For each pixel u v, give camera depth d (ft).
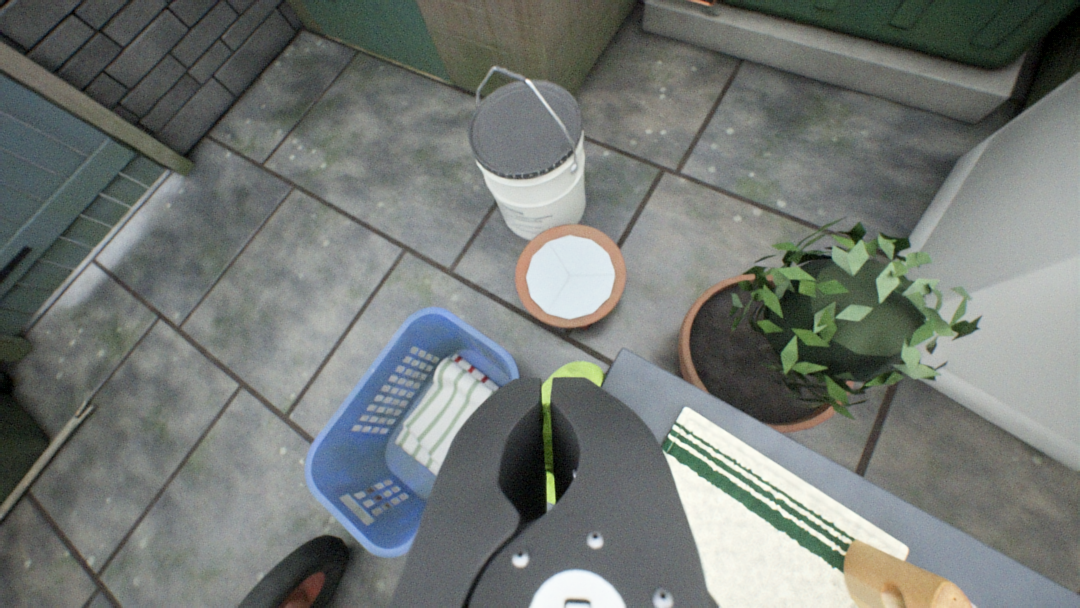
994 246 2.594
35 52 4.293
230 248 5.211
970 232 2.975
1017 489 3.204
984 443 3.333
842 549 1.256
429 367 4.281
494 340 4.266
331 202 5.199
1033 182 2.676
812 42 4.390
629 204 4.537
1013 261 2.333
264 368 4.576
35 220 4.709
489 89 5.142
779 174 4.377
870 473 3.386
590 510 0.293
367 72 5.873
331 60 6.075
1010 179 2.964
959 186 3.682
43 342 5.184
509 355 3.279
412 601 0.239
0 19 4.014
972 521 3.183
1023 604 1.163
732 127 4.653
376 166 5.277
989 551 1.211
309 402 4.361
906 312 1.740
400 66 5.817
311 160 5.486
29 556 4.285
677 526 0.277
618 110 4.974
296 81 6.045
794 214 4.207
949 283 2.777
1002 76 3.926
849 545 1.256
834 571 1.241
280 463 4.192
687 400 1.475
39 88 4.247
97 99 4.858
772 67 4.832
